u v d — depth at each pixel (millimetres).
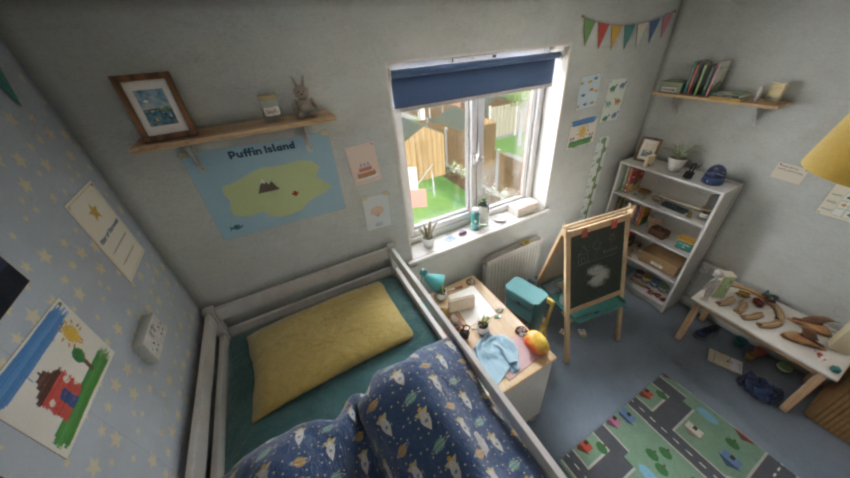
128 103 959
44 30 885
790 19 1762
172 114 1023
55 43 905
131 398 847
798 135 1873
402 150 1794
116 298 929
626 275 2996
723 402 2073
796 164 1918
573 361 2375
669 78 2353
